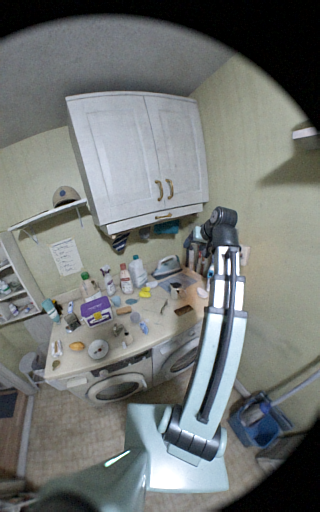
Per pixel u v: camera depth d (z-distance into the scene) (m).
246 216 0.490
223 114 0.338
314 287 0.242
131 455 0.175
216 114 0.366
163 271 1.058
